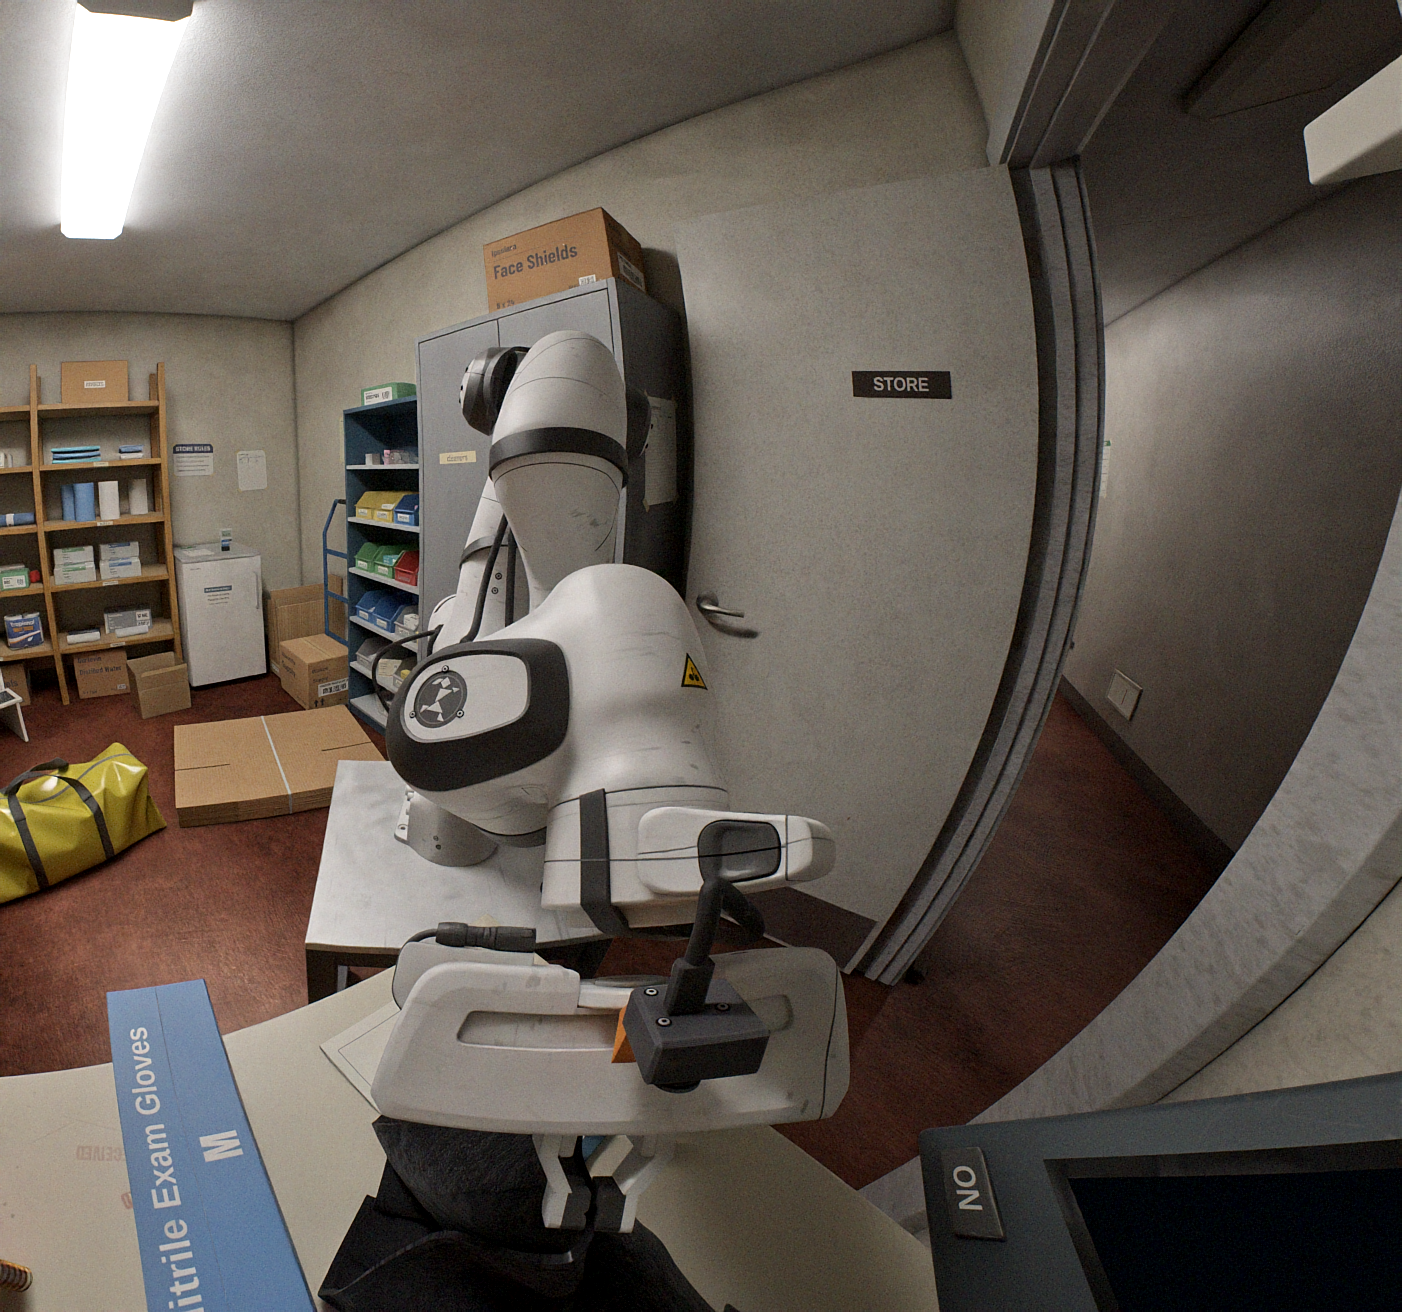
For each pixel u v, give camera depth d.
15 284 2.196
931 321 0.430
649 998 0.084
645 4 0.520
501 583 0.550
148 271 2.318
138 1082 0.156
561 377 0.332
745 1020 0.058
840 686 0.698
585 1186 0.063
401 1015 0.136
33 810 1.304
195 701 2.769
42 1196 0.107
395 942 0.481
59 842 1.301
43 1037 0.729
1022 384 0.279
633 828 0.142
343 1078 0.228
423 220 1.856
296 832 1.649
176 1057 0.176
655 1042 0.065
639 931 0.125
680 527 1.179
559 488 0.317
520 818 0.237
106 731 2.388
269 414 3.452
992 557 0.371
